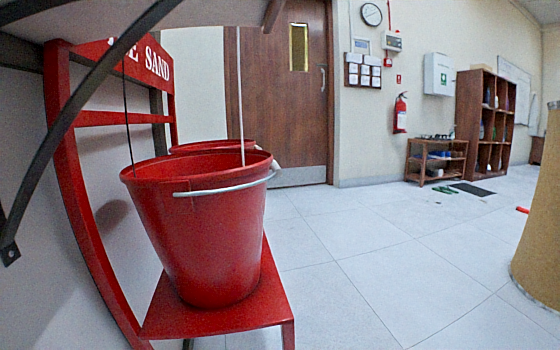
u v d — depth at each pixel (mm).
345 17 1879
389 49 2061
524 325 531
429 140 2192
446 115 2548
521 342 473
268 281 445
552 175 599
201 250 304
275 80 2075
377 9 1902
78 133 269
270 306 376
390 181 2534
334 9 1901
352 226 1522
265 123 2168
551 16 2387
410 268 1023
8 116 132
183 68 1652
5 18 77
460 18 2224
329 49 2063
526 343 460
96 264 233
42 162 123
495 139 2585
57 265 196
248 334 704
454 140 2392
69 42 171
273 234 1448
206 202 279
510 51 2680
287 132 2253
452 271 946
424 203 1860
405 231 1400
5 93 124
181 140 1815
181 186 248
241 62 1941
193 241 295
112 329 279
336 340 671
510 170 3090
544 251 608
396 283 930
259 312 361
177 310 351
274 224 1591
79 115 219
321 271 1064
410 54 2173
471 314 668
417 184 2435
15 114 142
